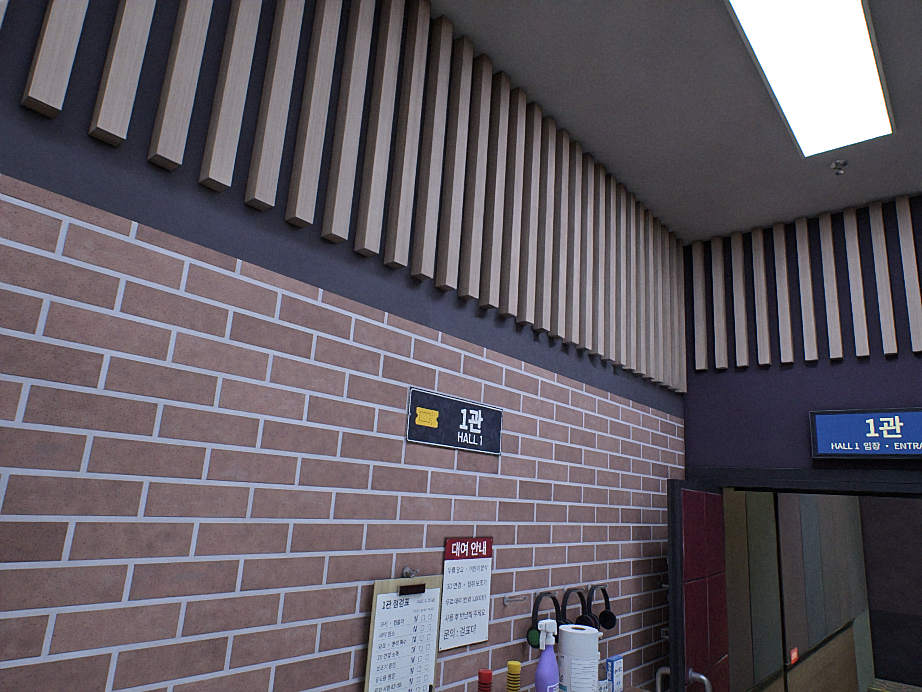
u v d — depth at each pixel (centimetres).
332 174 139.4
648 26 173.9
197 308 112.6
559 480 203.5
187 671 104.4
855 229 263.7
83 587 93.8
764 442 271.9
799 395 267.0
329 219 135.9
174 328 108.9
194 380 110.8
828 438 249.8
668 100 205.0
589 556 213.5
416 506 150.8
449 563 157.2
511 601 172.7
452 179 170.2
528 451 191.2
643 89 200.3
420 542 150.6
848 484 247.0
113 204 103.1
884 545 670.9
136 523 100.6
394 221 151.8
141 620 99.7
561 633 175.7
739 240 295.5
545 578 191.1
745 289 292.4
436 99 167.7
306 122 133.0
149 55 110.6
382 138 149.6
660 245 287.1
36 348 92.3
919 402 238.9
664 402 281.0
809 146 222.0
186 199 113.2
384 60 153.6
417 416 154.0
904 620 645.8
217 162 114.5
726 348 290.9
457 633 156.8
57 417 93.5
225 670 109.5
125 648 97.4
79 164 99.7
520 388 191.5
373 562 138.5
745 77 191.8
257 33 129.2
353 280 142.7
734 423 281.9
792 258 281.6
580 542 209.8
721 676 254.2
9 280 90.6
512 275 187.6
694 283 305.4
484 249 182.8
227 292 117.6
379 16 159.2
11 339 90.0
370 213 143.8
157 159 107.7
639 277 265.1
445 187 171.4
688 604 224.5
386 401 146.8
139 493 101.5
